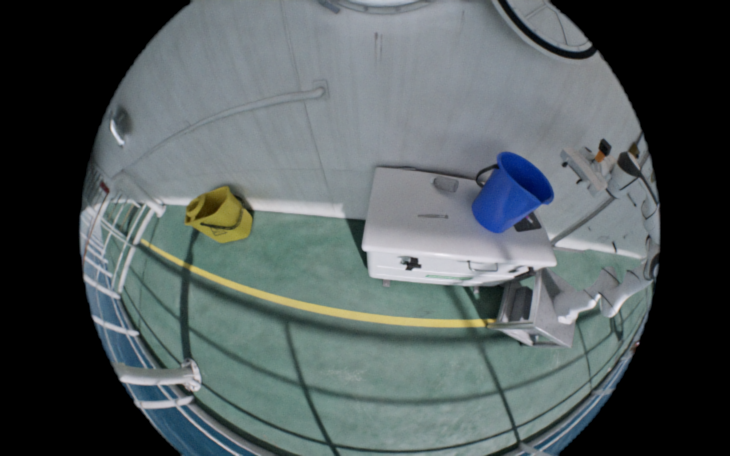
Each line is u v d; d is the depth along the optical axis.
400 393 0.733
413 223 0.632
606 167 0.183
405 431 0.591
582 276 0.988
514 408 0.548
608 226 0.664
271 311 0.980
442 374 0.778
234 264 1.148
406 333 0.925
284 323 0.944
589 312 0.768
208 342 0.801
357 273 1.133
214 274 1.091
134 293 0.820
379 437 0.574
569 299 0.466
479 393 0.676
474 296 1.025
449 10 0.211
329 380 0.774
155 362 0.513
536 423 0.388
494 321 0.919
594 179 0.214
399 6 0.233
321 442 0.538
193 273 1.078
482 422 0.550
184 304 0.919
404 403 0.697
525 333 0.728
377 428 0.611
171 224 1.382
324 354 0.857
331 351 0.869
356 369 0.815
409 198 0.699
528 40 0.159
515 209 0.456
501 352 0.800
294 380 0.758
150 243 1.223
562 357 0.647
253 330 0.901
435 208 0.671
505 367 0.739
